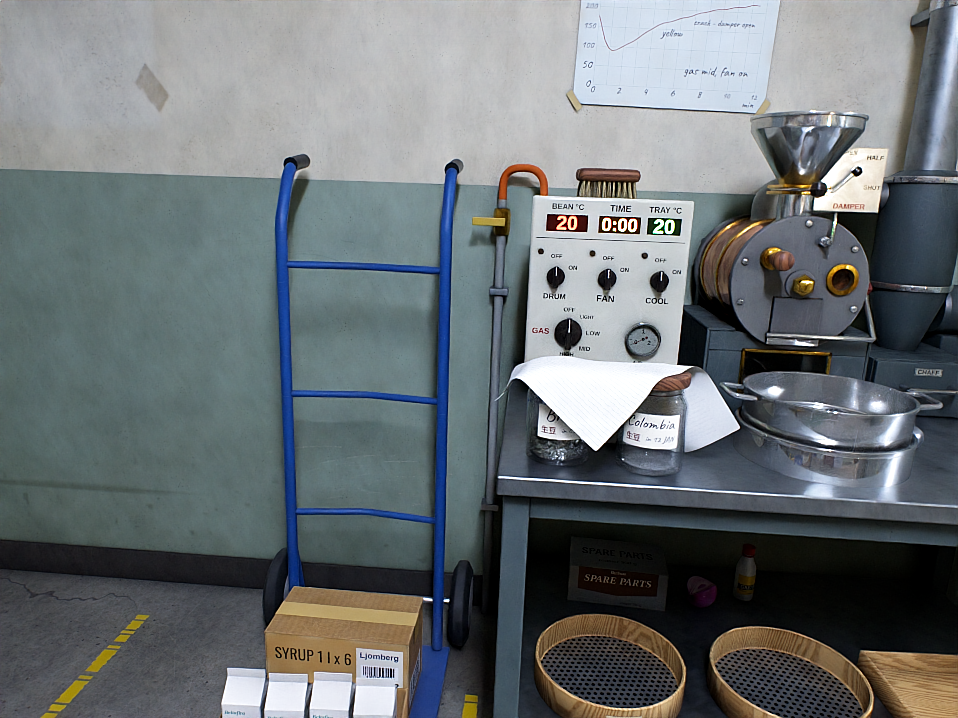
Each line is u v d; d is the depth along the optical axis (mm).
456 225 1633
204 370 1771
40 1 1591
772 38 1482
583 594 1572
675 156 1558
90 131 1652
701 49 1498
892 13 1457
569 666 1345
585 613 1533
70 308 1761
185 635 1694
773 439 1048
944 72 1306
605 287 1261
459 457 1770
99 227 1705
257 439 1804
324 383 1752
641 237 1255
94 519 1900
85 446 1849
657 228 1248
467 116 1574
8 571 1943
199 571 1901
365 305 1696
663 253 1258
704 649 1424
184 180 1660
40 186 1692
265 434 1799
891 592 1661
